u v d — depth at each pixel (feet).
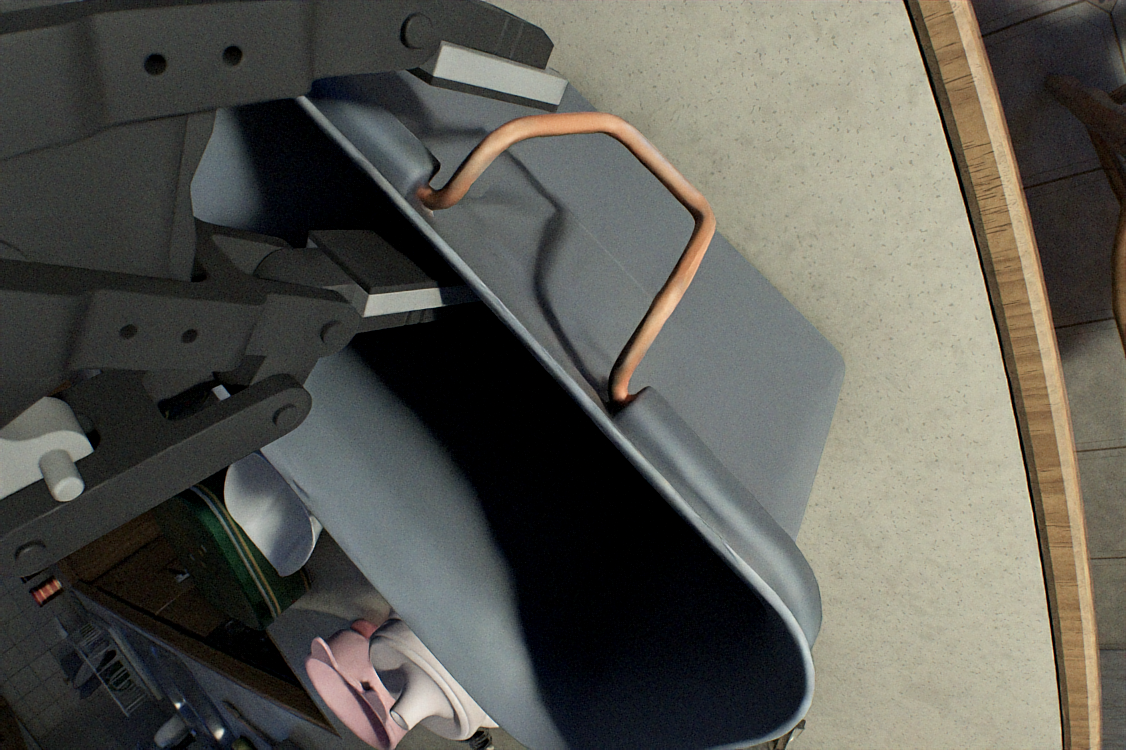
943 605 0.828
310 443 0.708
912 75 0.594
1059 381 0.643
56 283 0.231
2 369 0.224
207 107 0.237
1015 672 0.805
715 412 0.544
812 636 0.434
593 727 0.617
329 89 0.454
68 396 0.353
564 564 0.752
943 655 0.861
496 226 0.510
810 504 0.881
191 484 0.372
